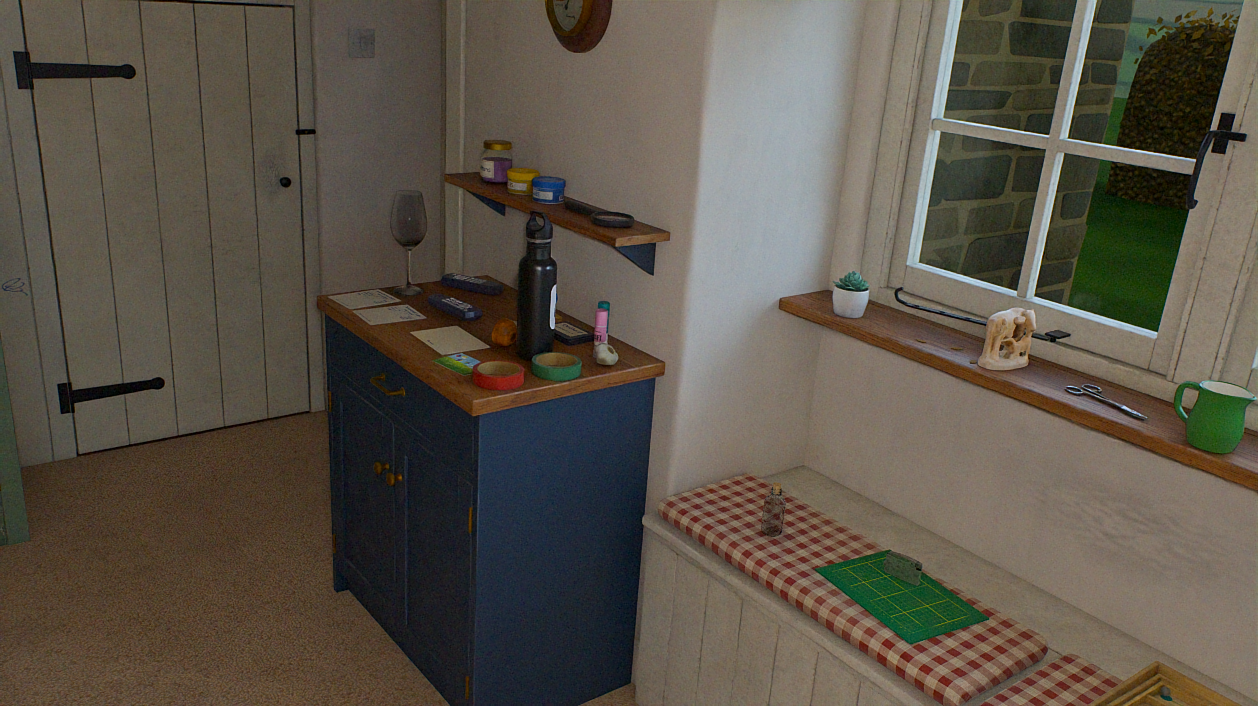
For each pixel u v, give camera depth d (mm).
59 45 2805
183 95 3028
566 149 2224
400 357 2018
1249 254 1584
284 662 2311
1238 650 1672
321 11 3171
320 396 3591
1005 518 1974
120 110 2941
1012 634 1705
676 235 1982
